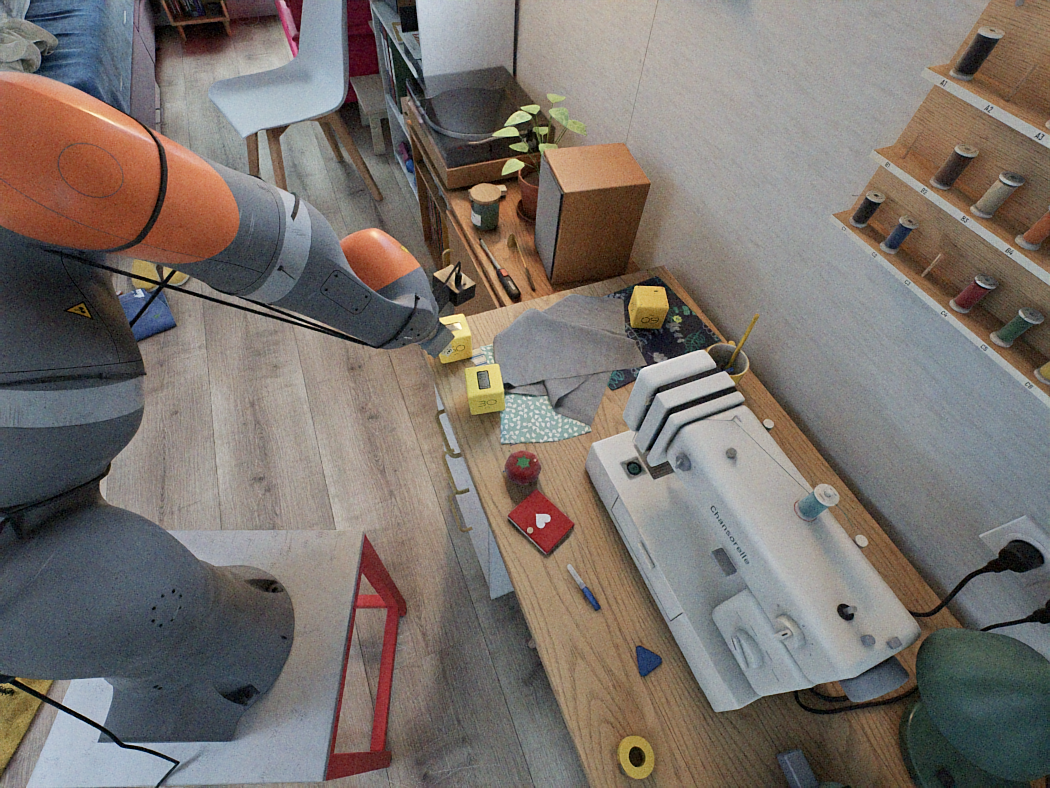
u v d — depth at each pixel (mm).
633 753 667
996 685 434
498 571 1257
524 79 1737
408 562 1526
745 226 1004
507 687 1351
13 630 453
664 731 682
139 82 2556
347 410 1824
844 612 504
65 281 462
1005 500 706
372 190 2492
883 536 855
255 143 2340
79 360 440
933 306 658
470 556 1545
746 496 575
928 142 658
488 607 1463
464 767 1248
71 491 507
